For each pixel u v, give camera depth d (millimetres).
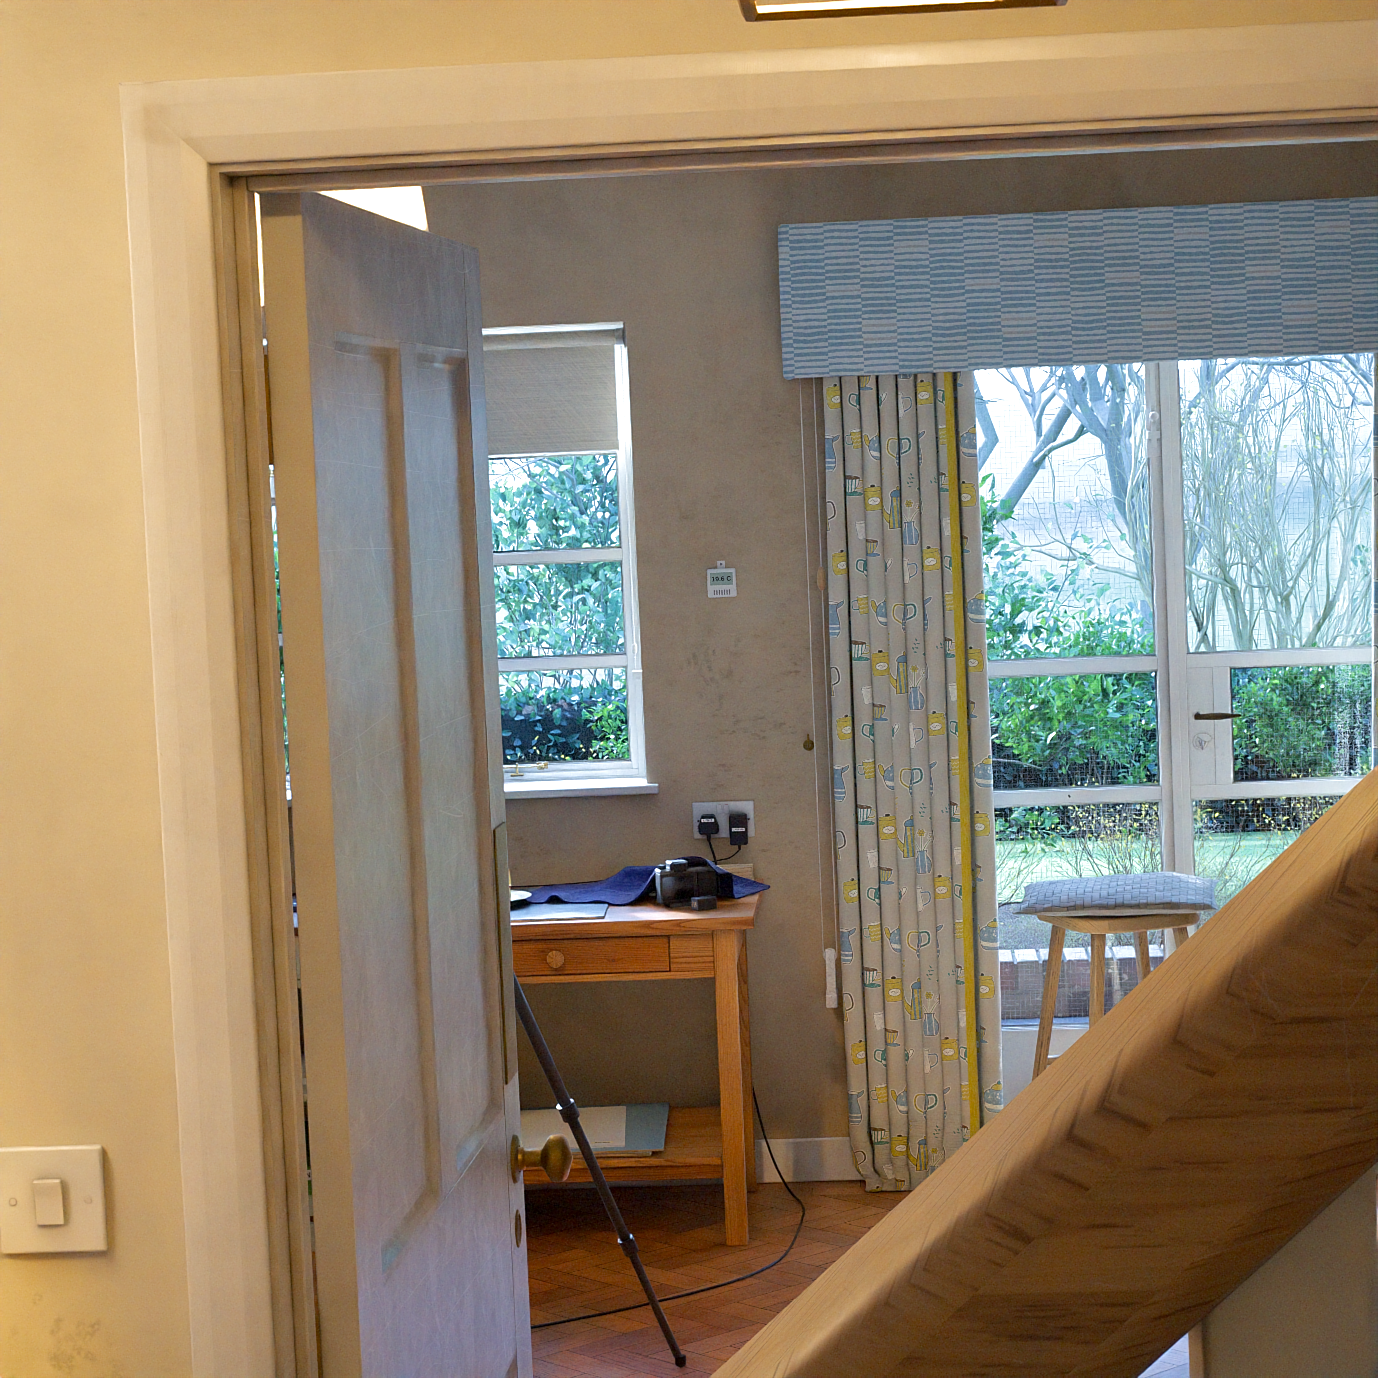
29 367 2507
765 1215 7391
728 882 7278
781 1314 612
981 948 7538
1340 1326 574
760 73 2438
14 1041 2550
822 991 7680
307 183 2530
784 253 7408
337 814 2665
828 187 7529
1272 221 7337
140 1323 2562
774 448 7585
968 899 7522
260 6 2474
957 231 7380
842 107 2440
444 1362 3067
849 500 7458
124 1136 2551
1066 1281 562
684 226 7556
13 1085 2553
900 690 7485
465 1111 3300
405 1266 2890
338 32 2473
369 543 2901
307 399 2622
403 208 4961
